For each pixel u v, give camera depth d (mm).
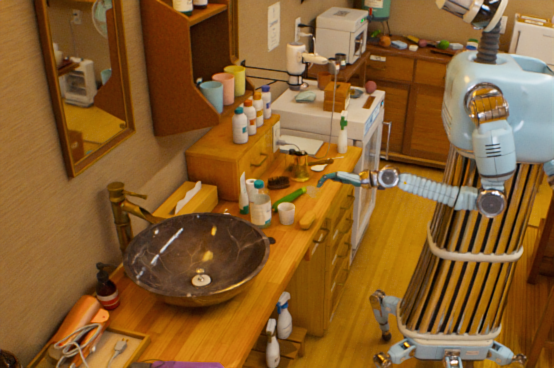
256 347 2363
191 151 1998
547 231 2945
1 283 1227
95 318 1460
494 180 1681
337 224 2423
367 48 3589
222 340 1542
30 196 1270
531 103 1684
